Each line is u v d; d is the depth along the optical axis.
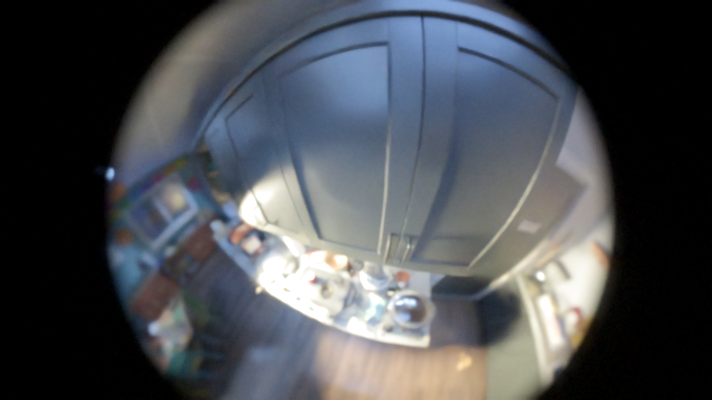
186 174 1.260
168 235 0.872
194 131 0.659
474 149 0.179
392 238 0.405
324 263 1.019
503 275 0.760
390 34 0.086
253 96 0.205
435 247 0.382
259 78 0.168
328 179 0.343
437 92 0.139
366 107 0.202
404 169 0.258
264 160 0.363
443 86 0.127
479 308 1.108
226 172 0.505
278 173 0.374
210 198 1.063
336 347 1.023
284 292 0.849
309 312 0.740
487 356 0.503
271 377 0.558
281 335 1.052
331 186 0.355
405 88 0.153
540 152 0.093
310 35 0.096
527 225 0.413
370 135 0.238
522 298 0.502
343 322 0.695
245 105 0.231
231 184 0.565
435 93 0.142
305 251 1.208
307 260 1.126
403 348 0.969
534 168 0.120
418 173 0.252
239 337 0.841
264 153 0.343
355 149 0.268
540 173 0.112
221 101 0.204
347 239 0.495
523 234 0.467
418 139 0.209
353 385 0.640
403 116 0.190
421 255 0.428
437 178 0.244
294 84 0.186
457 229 0.311
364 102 0.196
